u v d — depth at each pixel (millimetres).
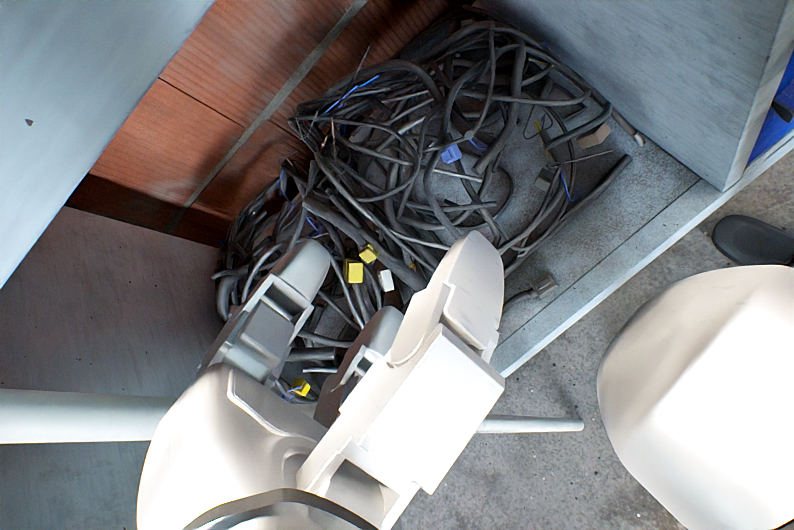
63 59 114
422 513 864
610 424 165
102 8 111
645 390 146
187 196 1036
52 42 110
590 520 723
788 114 460
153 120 866
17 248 144
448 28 886
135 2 113
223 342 170
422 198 911
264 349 173
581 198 750
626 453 148
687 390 128
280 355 177
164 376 666
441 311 125
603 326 779
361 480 120
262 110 975
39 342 562
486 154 662
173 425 131
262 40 865
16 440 170
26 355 539
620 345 207
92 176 883
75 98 122
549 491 763
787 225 683
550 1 626
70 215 751
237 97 923
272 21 849
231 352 173
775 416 113
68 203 897
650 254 683
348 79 789
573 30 637
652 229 685
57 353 569
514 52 863
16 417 167
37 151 127
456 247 144
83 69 118
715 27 391
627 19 498
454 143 629
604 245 715
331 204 910
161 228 1063
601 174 742
